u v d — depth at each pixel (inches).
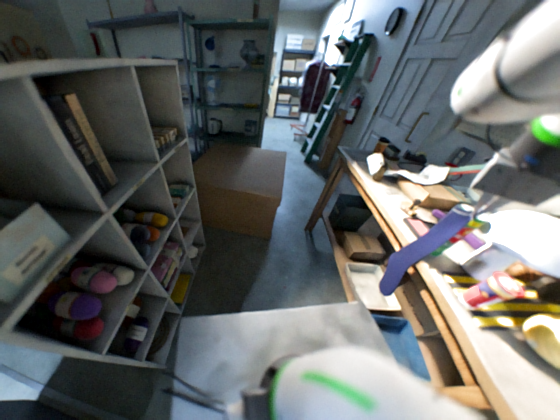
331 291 53.34
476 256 17.45
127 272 23.82
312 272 58.22
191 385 11.58
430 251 18.86
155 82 27.79
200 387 11.52
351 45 82.59
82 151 15.93
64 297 18.02
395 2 54.88
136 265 25.71
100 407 32.78
